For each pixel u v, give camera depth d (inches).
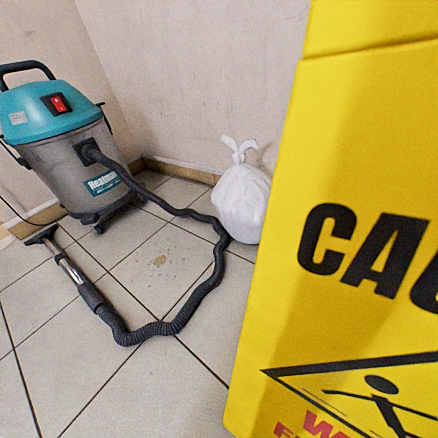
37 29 30.08
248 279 22.56
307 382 6.52
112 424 15.35
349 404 5.88
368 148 3.08
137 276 25.70
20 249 34.70
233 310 20.24
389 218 3.32
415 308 3.73
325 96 3.09
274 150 26.52
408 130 2.76
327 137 3.31
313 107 3.23
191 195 37.99
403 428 5.16
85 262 29.36
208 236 28.88
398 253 3.47
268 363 7.32
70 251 31.88
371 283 3.97
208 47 23.58
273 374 7.44
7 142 24.12
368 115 2.92
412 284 3.58
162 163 45.40
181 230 30.91
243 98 24.76
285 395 7.66
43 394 17.66
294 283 5.03
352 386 5.49
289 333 5.97
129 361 18.42
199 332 19.24
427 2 2.24
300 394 7.05
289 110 3.45
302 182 3.84
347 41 2.71
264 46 20.11
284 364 6.80
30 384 18.45
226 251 26.18
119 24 29.46
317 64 2.98
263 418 9.74
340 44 2.76
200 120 31.19
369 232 3.58
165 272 25.37
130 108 40.62
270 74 21.32
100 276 26.80
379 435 5.76
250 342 7.36
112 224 35.44
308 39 2.92
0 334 22.91
